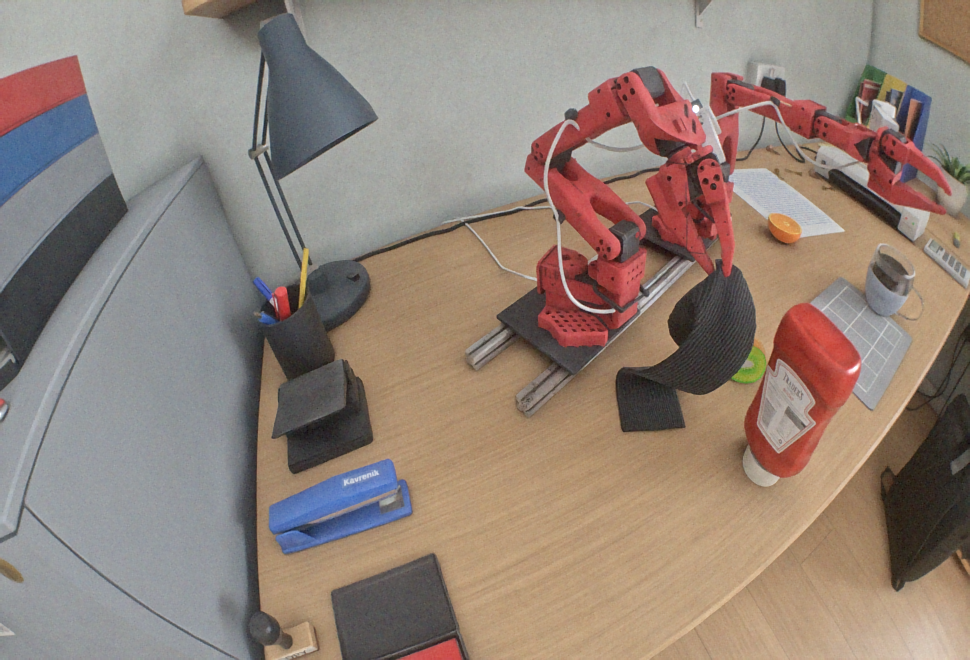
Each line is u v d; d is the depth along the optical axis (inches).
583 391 18.60
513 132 29.40
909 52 27.74
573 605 12.57
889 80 31.70
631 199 30.44
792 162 35.19
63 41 11.13
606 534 14.08
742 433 15.77
